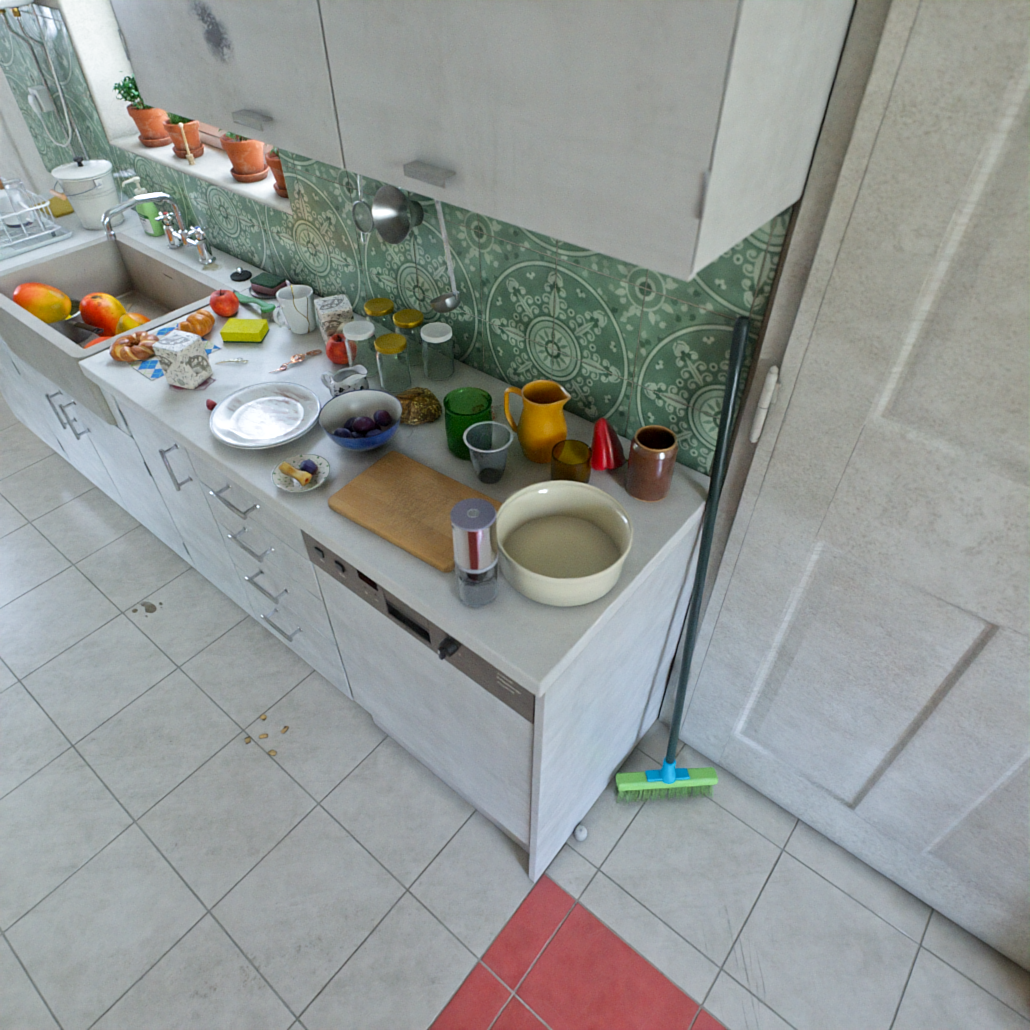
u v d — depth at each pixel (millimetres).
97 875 1715
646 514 1328
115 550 2491
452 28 853
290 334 1808
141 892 1687
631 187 816
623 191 825
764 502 1315
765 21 693
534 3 770
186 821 1808
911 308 969
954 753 1353
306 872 1718
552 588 1131
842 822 1693
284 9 1012
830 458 1176
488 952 1594
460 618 1154
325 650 1775
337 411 1490
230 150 1909
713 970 1568
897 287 965
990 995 1533
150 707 2044
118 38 2152
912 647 1284
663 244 830
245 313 1887
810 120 900
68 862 1737
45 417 2416
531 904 1665
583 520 1308
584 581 1110
